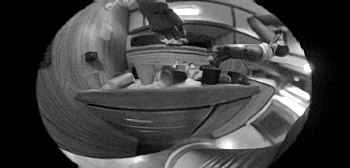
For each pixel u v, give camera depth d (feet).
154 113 0.499
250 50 0.304
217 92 0.386
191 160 0.383
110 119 0.560
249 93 0.489
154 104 0.382
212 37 1.265
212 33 1.017
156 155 0.919
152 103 0.376
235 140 1.078
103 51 0.609
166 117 0.551
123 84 0.590
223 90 0.384
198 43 1.932
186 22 0.703
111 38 0.603
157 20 0.302
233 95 0.439
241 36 0.640
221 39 1.083
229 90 0.394
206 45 1.912
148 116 0.522
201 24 0.695
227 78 0.714
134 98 0.341
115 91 0.300
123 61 1.369
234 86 0.394
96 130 0.390
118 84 0.518
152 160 0.690
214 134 1.592
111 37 0.585
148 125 0.645
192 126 0.791
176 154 0.808
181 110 0.530
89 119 0.375
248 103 0.741
